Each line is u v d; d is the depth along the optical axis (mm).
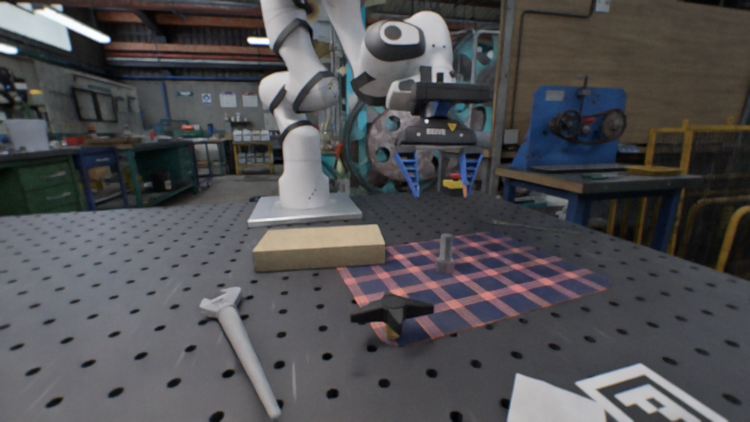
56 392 279
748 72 1745
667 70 1614
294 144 843
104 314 403
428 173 3771
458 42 3287
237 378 297
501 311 401
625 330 361
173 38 8324
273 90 830
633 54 1543
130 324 381
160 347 340
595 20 1450
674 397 268
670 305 411
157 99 8394
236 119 8961
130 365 313
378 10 8468
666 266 529
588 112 1337
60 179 2130
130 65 7931
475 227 756
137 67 8331
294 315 399
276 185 5560
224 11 4861
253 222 772
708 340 341
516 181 1398
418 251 604
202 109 8700
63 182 2155
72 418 253
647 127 1680
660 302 418
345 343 346
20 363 315
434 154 3572
